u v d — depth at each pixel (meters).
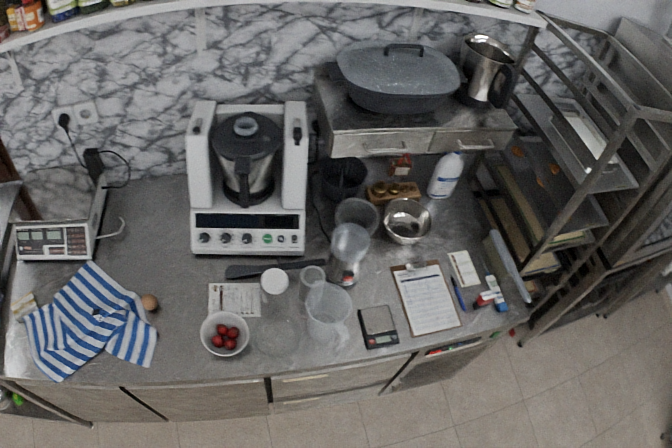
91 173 1.143
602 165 0.903
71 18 0.668
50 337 0.912
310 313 1.106
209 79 1.107
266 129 1.068
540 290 1.687
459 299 1.178
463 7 0.866
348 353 1.046
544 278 2.101
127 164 1.184
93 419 1.311
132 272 1.101
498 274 1.253
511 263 1.206
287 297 1.128
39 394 0.980
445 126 1.094
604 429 1.660
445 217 1.379
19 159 1.088
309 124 1.310
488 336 1.245
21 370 0.824
